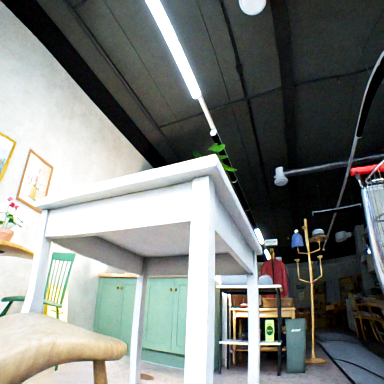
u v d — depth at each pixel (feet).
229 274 3.202
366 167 2.870
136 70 12.378
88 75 12.074
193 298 1.297
